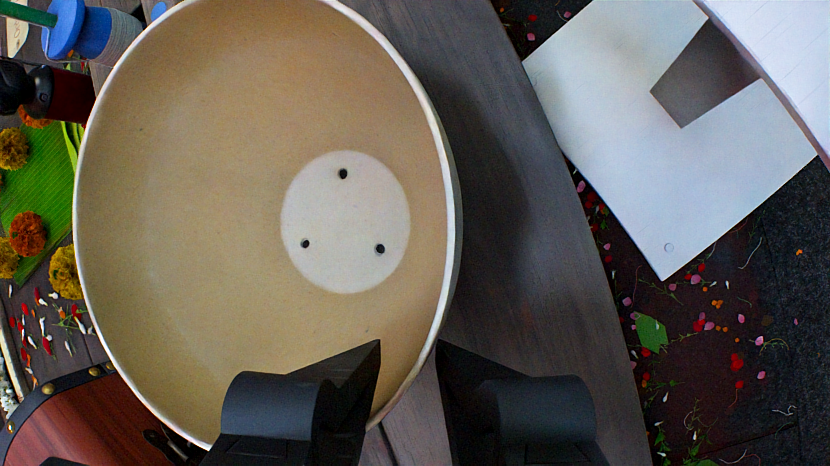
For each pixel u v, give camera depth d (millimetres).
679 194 716
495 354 229
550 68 784
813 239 609
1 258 409
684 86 567
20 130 382
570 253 205
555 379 80
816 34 162
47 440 215
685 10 644
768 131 615
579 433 73
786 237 636
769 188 631
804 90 173
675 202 721
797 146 592
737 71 408
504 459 71
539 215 209
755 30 180
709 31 404
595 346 205
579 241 202
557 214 205
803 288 629
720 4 186
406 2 219
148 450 238
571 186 200
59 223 387
